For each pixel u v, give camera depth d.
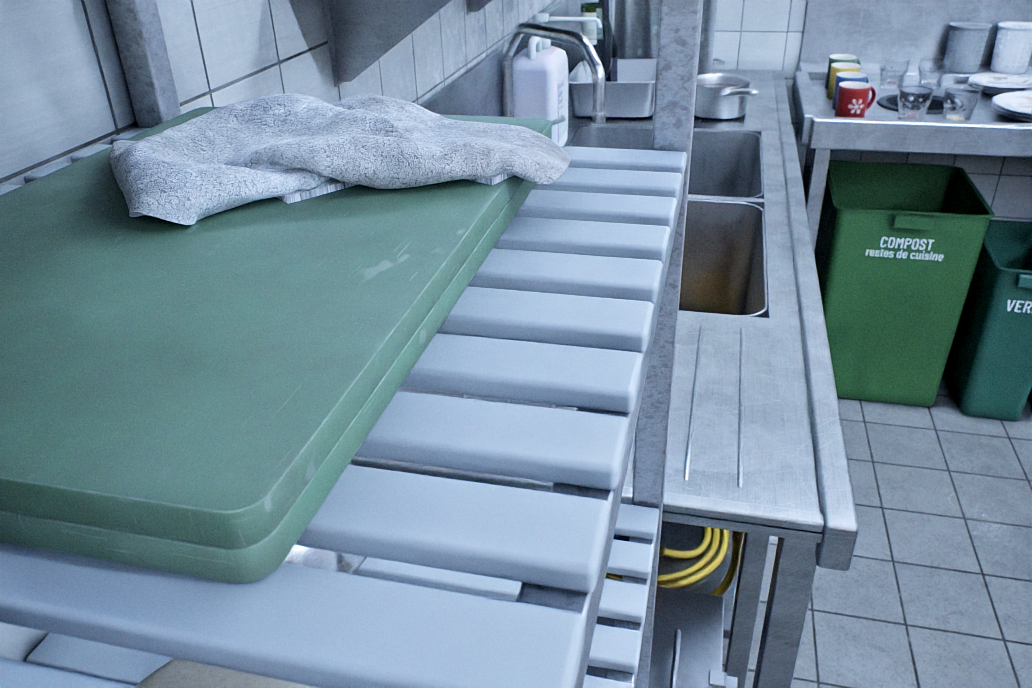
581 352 0.378
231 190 0.446
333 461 0.295
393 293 0.368
